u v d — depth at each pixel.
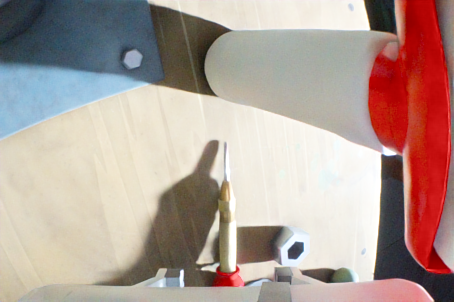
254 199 0.301
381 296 0.148
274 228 0.323
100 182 0.245
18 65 0.181
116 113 0.229
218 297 0.159
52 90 0.197
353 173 0.335
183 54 0.229
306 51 0.140
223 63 0.208
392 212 1.836
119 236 0.268
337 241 0.366
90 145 0.232
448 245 0.101
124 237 0.270
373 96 0.112
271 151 0.288
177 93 0.240
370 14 1.261
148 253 0.283
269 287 0.160
